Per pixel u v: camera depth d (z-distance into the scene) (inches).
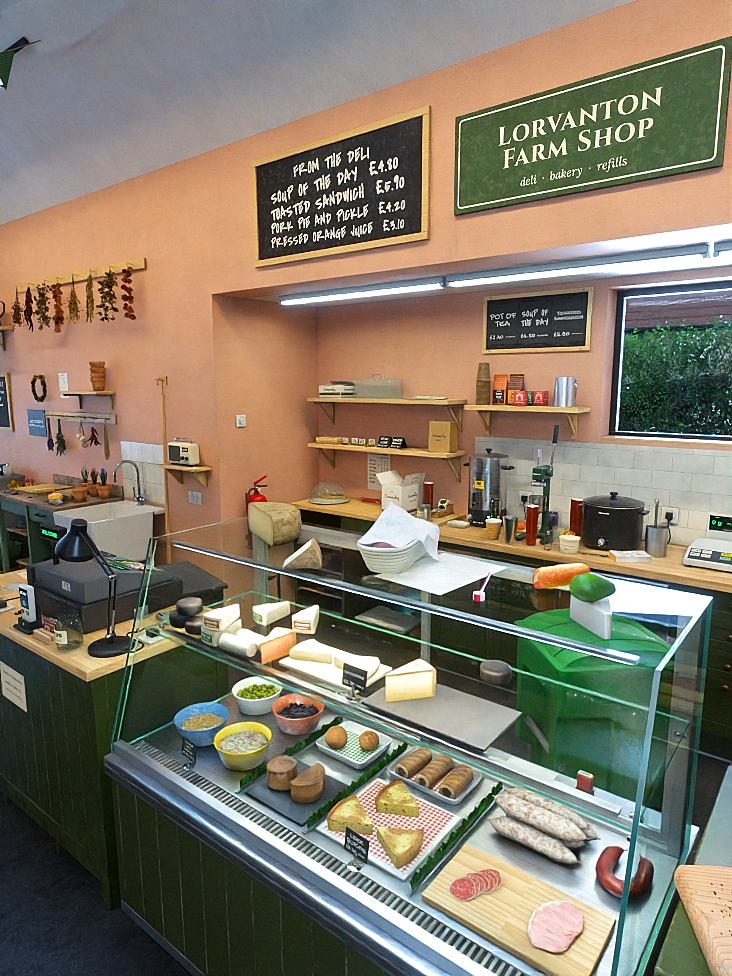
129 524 175.73
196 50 127.62
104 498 196.30
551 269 119.70
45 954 79.13
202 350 165.56
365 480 188.09
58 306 202.54
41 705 90.92
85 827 87.35
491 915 52.78
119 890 86.06
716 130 88.37
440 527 153.06
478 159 110.53
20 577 115.65
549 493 142.44
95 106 152.61
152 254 173.15
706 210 91.19
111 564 98.47
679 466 133.91
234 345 167.81
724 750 118.16
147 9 122.61
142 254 175.96
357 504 181.64
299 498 193.61
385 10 107.06
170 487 182.93
